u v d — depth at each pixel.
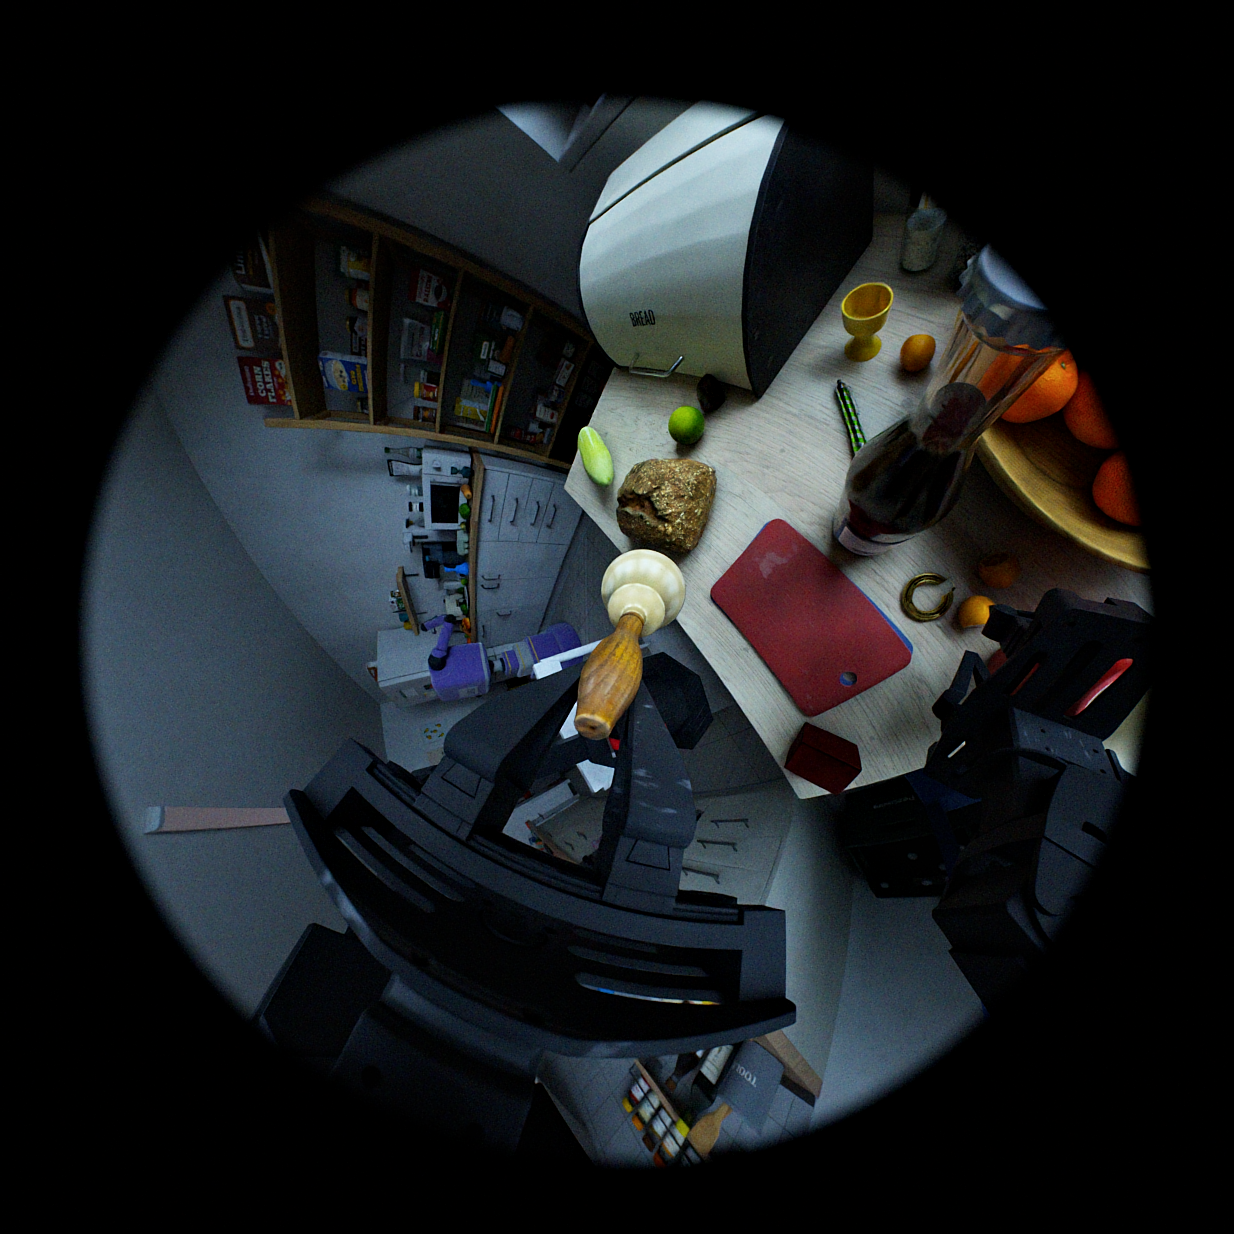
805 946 0.245
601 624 1.750
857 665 0.177
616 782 0.080
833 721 0.205
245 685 0.472
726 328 0.124
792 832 0.494
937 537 0.103
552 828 1.862
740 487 0.246
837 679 0.195
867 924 0.264
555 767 0.287
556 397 0.878
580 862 0.960
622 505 0.325
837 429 0.143
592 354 0.873
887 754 0.154
